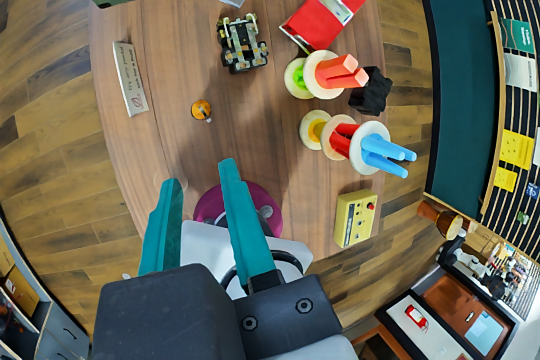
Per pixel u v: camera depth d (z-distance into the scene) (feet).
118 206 3.478
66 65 2.268
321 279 5.942
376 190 1.800
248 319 0.169
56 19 1.778
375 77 1.228
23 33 1.476
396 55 4.131
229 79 1.135
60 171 2.843
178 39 0.961
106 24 0.772
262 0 0.999
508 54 2.046
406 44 4.101
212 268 0.804
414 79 4.539
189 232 0.745
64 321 3.279
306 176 1.514
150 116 1.069
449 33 3.529
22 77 1.871
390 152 0.772
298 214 1.609
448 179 5.202
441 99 4.732
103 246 3.607
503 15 1.641
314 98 1.328
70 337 3.169
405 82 4.477
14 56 1.570
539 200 2.158
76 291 3.671
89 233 3.417
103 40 0.806
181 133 1.160
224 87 1.143
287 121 1.330
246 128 1.269
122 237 3.694
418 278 9.075
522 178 2.662
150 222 0.364
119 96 0.966
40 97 2.230
